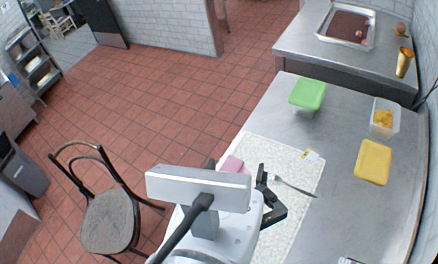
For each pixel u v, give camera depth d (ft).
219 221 0.738
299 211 2.214
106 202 4.229
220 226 0.740
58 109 9.482
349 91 3.084
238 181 0.573
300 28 4.020
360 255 1.789
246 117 6.905
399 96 2.925
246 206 0.559
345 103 2.965
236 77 8.183
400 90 2.847
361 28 3.686
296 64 3.740
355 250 1.836
